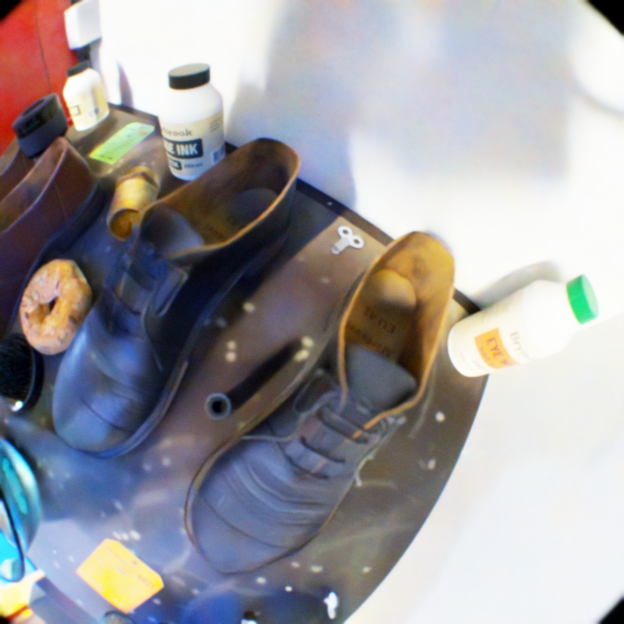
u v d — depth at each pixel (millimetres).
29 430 135
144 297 132
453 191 200
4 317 146
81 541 113
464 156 166
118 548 122
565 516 93
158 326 144
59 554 95
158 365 150
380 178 237
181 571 130
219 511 125
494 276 238
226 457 149
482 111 125
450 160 178
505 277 229
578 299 109
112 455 144
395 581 195
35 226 143
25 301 146
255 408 190
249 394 193
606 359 137
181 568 131
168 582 122
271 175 205
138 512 142
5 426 125
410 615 132
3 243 117
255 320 213
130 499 145
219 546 116
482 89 111
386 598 178
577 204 120
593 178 93
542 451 166
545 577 62
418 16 85
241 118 256
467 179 181
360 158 230
